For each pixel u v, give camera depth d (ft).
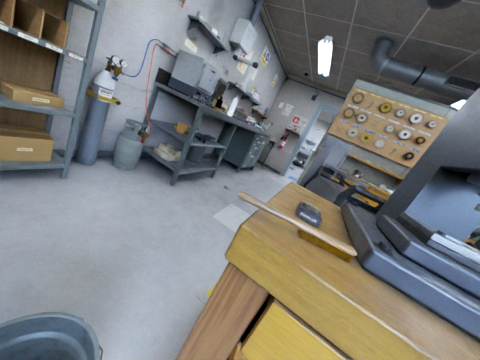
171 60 6.735
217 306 1.089
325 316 0.810
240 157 11.823
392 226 1.297
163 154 7.154
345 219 1.731
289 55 13.200
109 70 4.968
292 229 1.139
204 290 3.535
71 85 4.774
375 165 7.829
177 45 6.639
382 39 7.624
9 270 2.550
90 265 3.059
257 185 11.295
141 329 2.591
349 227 1.518
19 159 3.915
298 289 0.847
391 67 7.562
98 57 4.947
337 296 0.785
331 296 0.794
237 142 11.829
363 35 8.014
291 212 1.407
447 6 1.600
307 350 0.851
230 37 8.540
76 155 5.466
